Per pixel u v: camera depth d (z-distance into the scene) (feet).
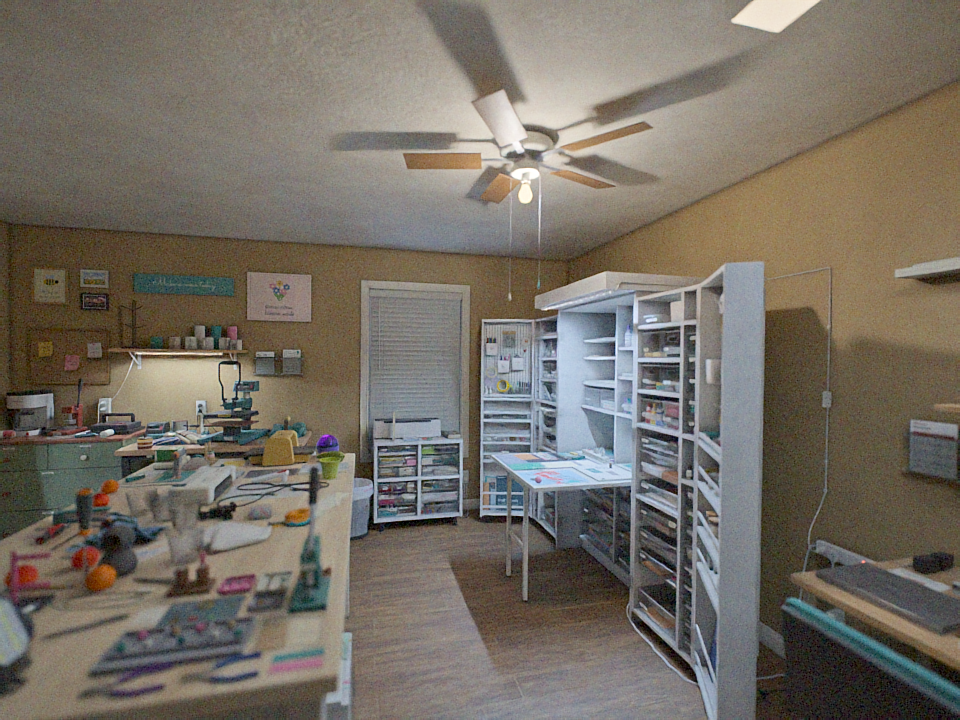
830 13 4.269
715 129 6.438
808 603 4.879
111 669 2.615
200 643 2.843
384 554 11.107
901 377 5.813
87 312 11.841
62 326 11.711
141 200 9.621
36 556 3.306
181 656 2.719
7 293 11.353
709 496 5.911
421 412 14.215
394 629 8.054
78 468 10.571
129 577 3.758
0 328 11.139
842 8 4.208
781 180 7.492
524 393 13.113
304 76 5.304
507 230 11.632
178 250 12.334
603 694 6.540
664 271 10.383
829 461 6.702
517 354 13.406
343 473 7.162
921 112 5.618
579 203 9.559
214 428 12.634
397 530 12.652
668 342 7.510
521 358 13.112
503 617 8.457
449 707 6.270
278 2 4.197
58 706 2.376
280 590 3.534
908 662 3.005
